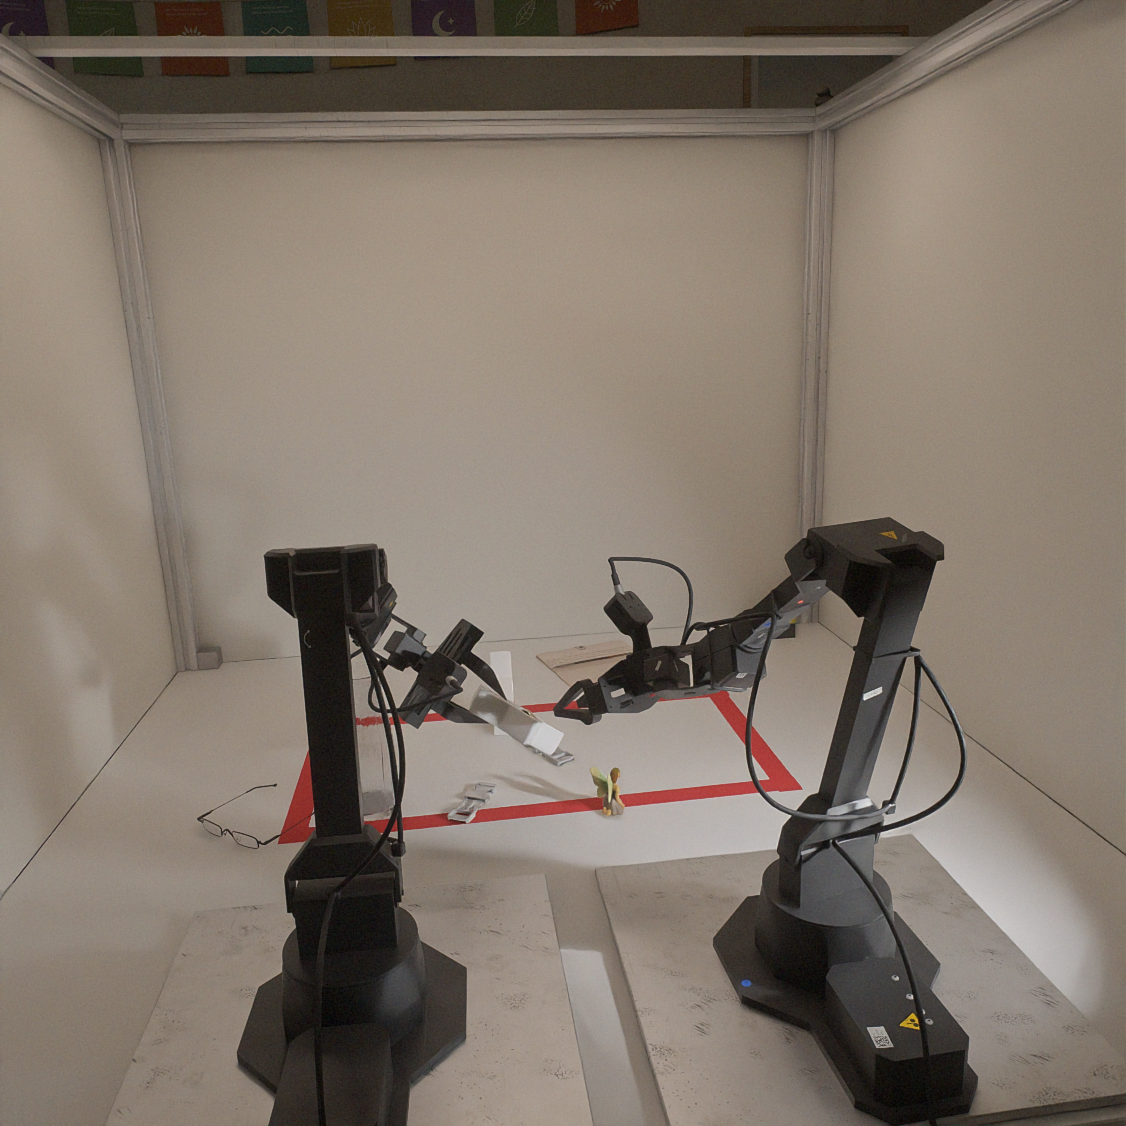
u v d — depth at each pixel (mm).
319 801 809
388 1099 742
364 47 1270
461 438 1819
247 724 1556
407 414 1794
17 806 1142
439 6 2345
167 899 1073
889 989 796
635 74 2443
